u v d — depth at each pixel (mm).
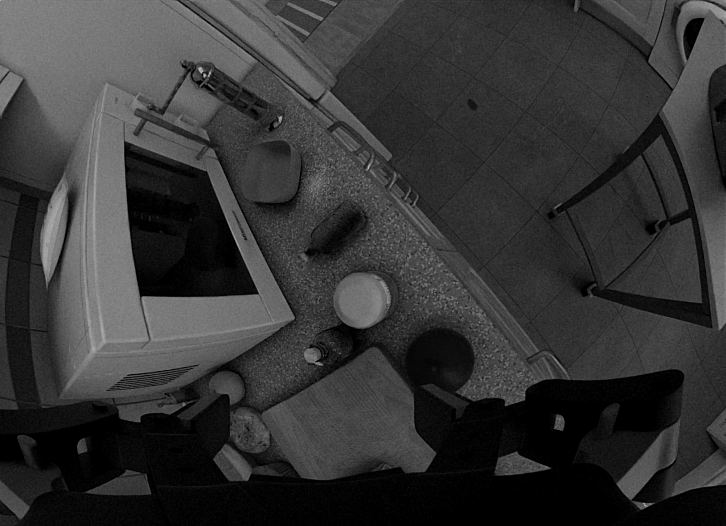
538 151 870
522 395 154
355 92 1553
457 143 1110
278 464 253
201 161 504
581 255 640
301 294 366
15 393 187
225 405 81
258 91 582
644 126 523
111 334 165
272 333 347
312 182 420
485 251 900
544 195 811
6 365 214
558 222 744
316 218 394
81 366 177
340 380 266
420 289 275
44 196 557
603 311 483
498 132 1003
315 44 1905
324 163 418
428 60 1319
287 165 455
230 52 582
